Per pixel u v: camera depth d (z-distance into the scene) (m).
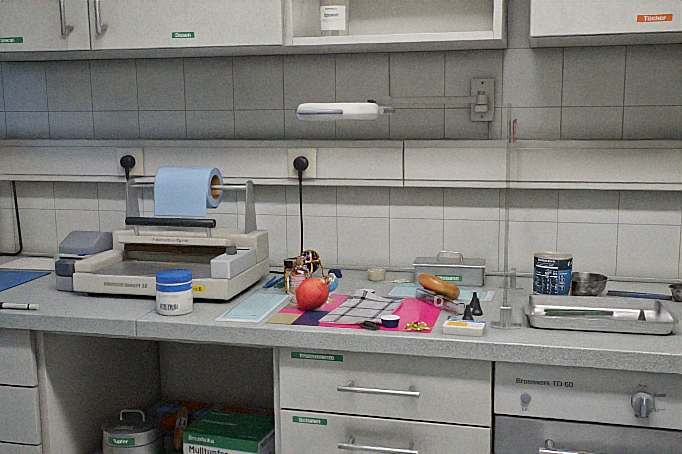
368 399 1.623
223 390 2.349
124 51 1.983
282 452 1.691
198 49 1.933
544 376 1.530
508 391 1.552
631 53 1.945
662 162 1.911
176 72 2.246
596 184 1.960
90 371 2.017
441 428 1.594
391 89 2.103
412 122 2.103
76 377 1.956
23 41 1.979
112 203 2.361
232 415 1.963
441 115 2.081
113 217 2.367
